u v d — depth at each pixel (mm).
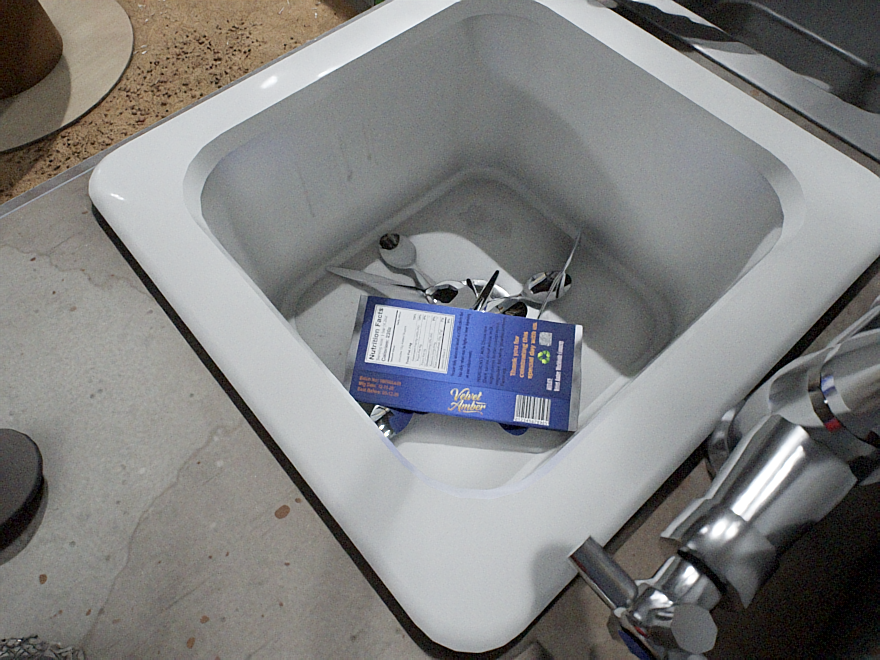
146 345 287
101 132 1612
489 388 408
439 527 236
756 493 191
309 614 232
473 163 521
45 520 249
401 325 421
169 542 245
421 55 400
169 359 284
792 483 189
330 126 386
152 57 1760
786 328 278
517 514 238
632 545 243
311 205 423
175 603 234
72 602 234
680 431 254
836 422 188
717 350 272
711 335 276
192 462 260
